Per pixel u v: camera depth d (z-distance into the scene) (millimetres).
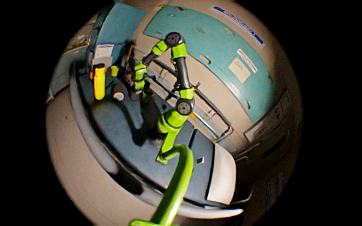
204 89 739
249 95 522
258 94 462
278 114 358
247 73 440
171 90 860
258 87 434
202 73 667
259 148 713
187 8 249
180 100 291
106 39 340
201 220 587
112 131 338
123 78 584
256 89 455
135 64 845
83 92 294
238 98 592
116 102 448
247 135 692
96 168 517
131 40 675
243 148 829
